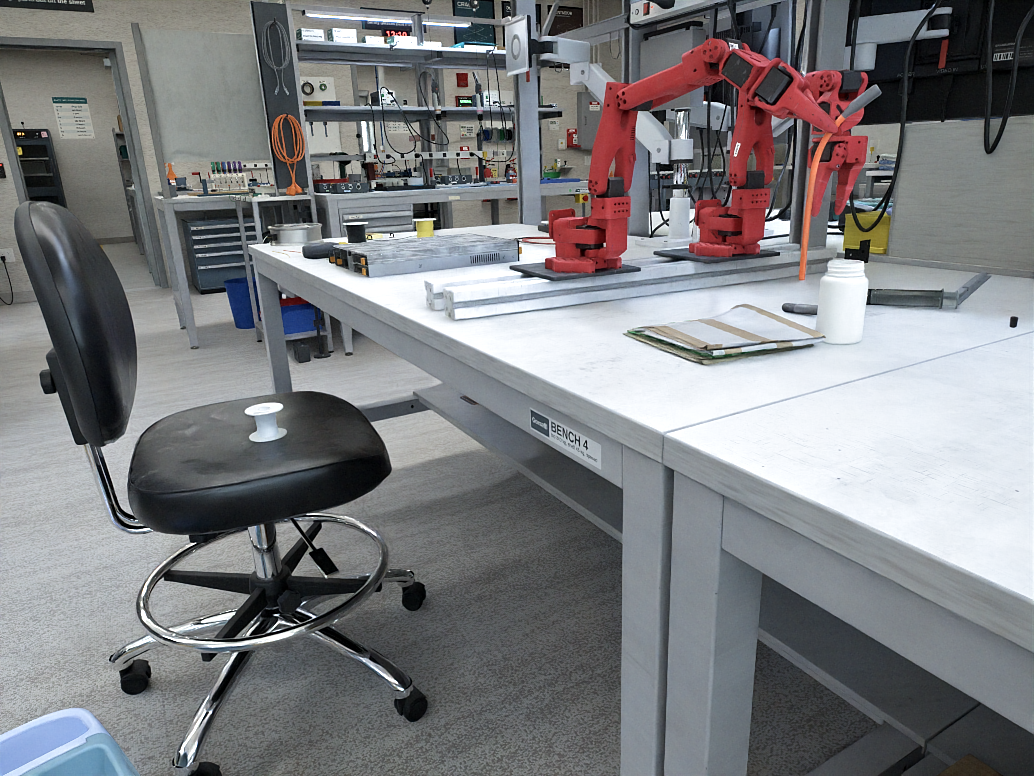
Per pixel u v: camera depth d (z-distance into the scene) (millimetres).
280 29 3570
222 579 1440
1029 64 1319
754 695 1388
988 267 1211
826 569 424
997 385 606
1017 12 1316
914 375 641
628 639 634
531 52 1632
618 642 1554
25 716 1401
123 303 1302
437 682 1453
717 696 550
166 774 1253
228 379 3659
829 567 422
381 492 2317
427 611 1687
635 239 1825
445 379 907
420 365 978
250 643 1202
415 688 1372
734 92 1715
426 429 2861
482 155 4842
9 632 1664
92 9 5948
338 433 1351
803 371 664
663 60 1717
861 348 735
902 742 927
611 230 965
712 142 2125
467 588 1773
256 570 1406
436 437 2772
